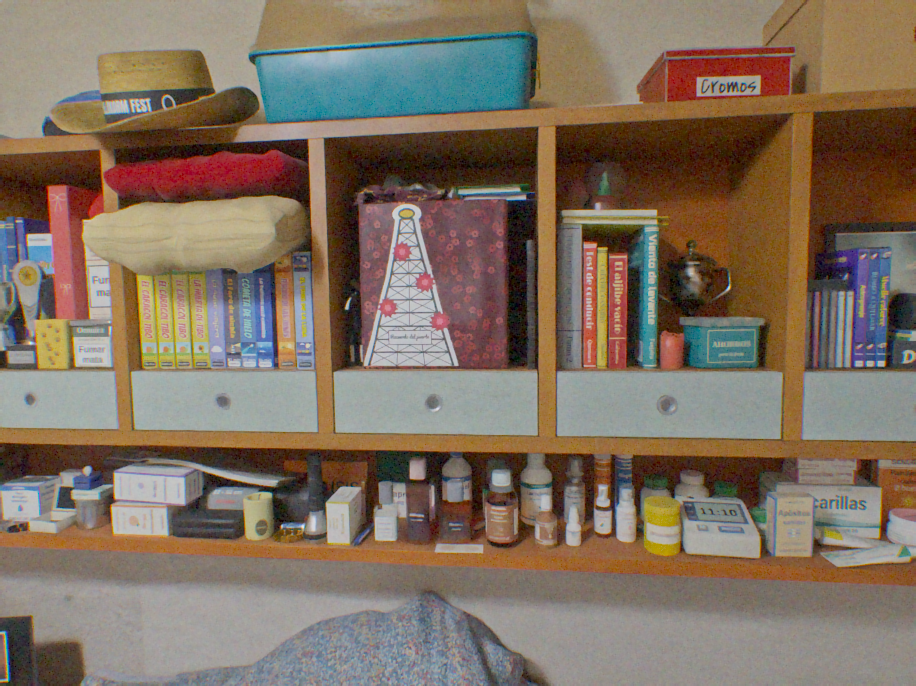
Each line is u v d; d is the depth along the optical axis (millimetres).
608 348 931
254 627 1300
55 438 1017
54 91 1249
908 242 1048
